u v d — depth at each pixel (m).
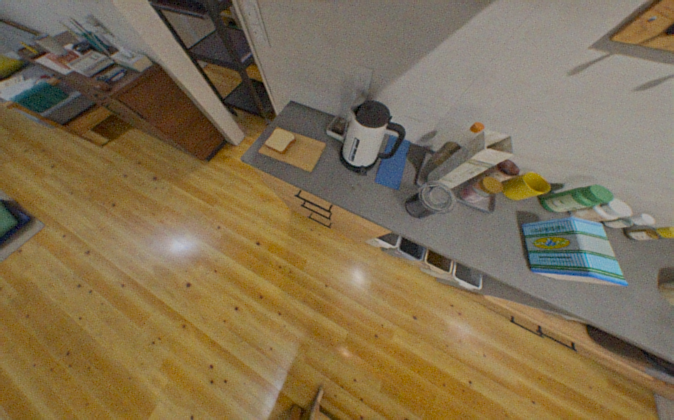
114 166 1.689
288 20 0.496
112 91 0.946
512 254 0.495
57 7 1.037
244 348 1.086
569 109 0.385
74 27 1.164
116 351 1.084
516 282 0.465
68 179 1.629
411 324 1.132
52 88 1.392
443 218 0.542
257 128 1.891
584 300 0.446
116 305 1.190
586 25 0.287
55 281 1.257
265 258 1.314
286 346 1.089
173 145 1.572
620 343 0.696
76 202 1.527
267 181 0.832
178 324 1.142
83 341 1.107
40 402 0.989
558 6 0.283
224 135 1.700
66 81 1.215
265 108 1.748
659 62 0.285
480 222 0.536
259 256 1.321
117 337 1.115
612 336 0.718
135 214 1.474
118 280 1.257
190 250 1.344
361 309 1.170
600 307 0.439
